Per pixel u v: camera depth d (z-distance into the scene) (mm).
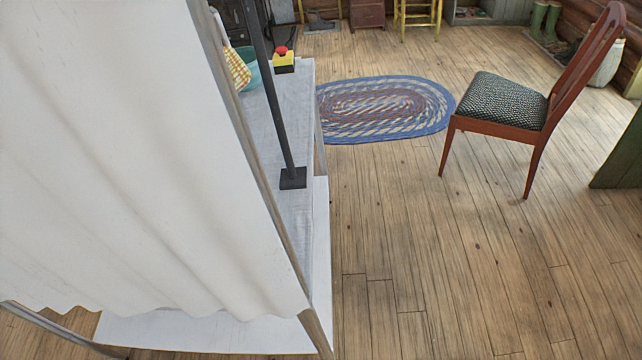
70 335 928
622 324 1022
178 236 299
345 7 3473
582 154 1690
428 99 2207
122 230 305
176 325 1077
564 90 1169
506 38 2849
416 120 2055
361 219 1584
